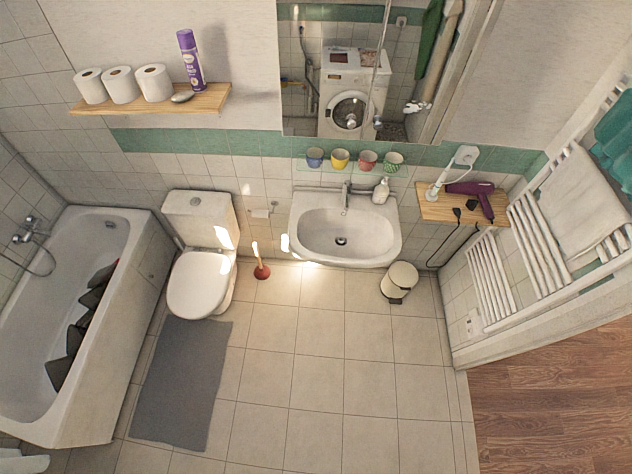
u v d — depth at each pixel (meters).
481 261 1.390
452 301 1.805
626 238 0.722
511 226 1.178
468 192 1.245
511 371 1.658
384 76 0.810
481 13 0.630
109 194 1.714
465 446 1.444
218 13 0.831
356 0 0.653
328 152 1.260
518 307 1.188
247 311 1.961
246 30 0.869
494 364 1.691
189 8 0.823
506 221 1.191
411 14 0.662
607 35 0.693
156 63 0.942
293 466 1.437
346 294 2.013
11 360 1.393
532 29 0.741
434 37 0.699
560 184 0.901
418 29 0.689
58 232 1.720
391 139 0.998
